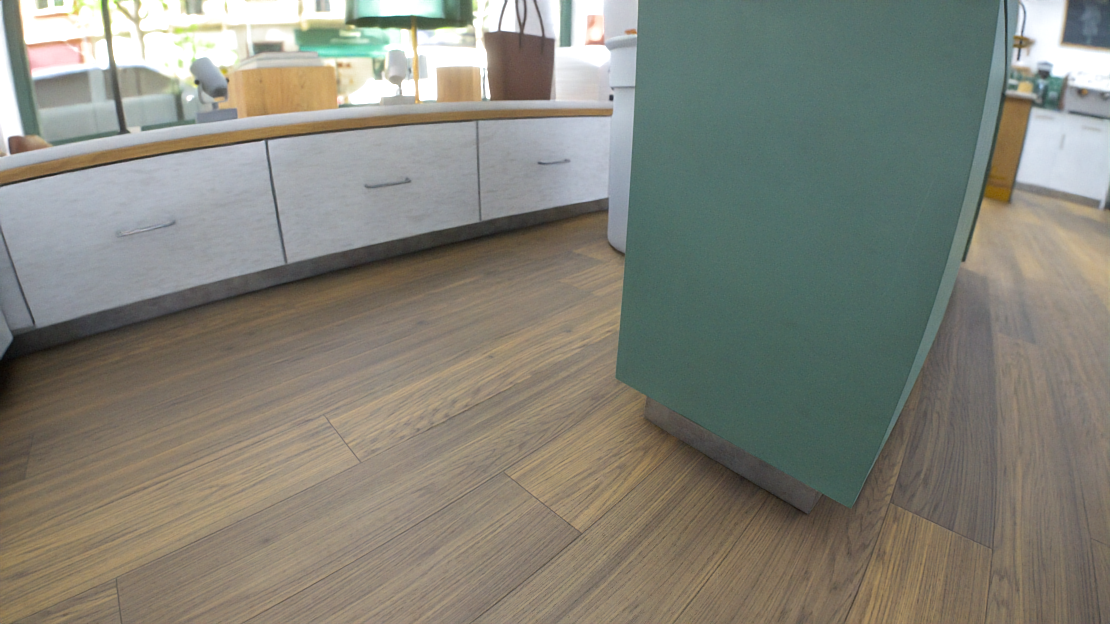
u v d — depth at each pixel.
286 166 1.213
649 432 0.765
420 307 1.212
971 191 0.449
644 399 0.851
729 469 0.678
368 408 0.817
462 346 1.029
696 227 0.581
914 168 0.370
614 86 1.454
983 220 2.415
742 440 0.602
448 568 0.527
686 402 0.665
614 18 2.759
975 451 0.660
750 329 0.555
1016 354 0.947
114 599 0.424
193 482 0.618
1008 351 0.963
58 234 0.877
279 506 0.596
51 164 0.827
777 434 0.557
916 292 0.395
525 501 0.630
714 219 0.557
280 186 1.219
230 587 0.471
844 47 0.387
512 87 1.797
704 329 0.610
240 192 1.152
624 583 0.509
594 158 1.983
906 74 0.352
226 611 0.441
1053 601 0.392
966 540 0.504
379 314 1.172
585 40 2.358
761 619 0.452
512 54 1.742
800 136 0.448
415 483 0.656
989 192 3.270
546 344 1.040
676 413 0.738
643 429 0.773
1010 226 2.317
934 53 0.328
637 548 0.555
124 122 1.200
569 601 0.489
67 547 0.472
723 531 0.572
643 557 0.542
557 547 0.559
